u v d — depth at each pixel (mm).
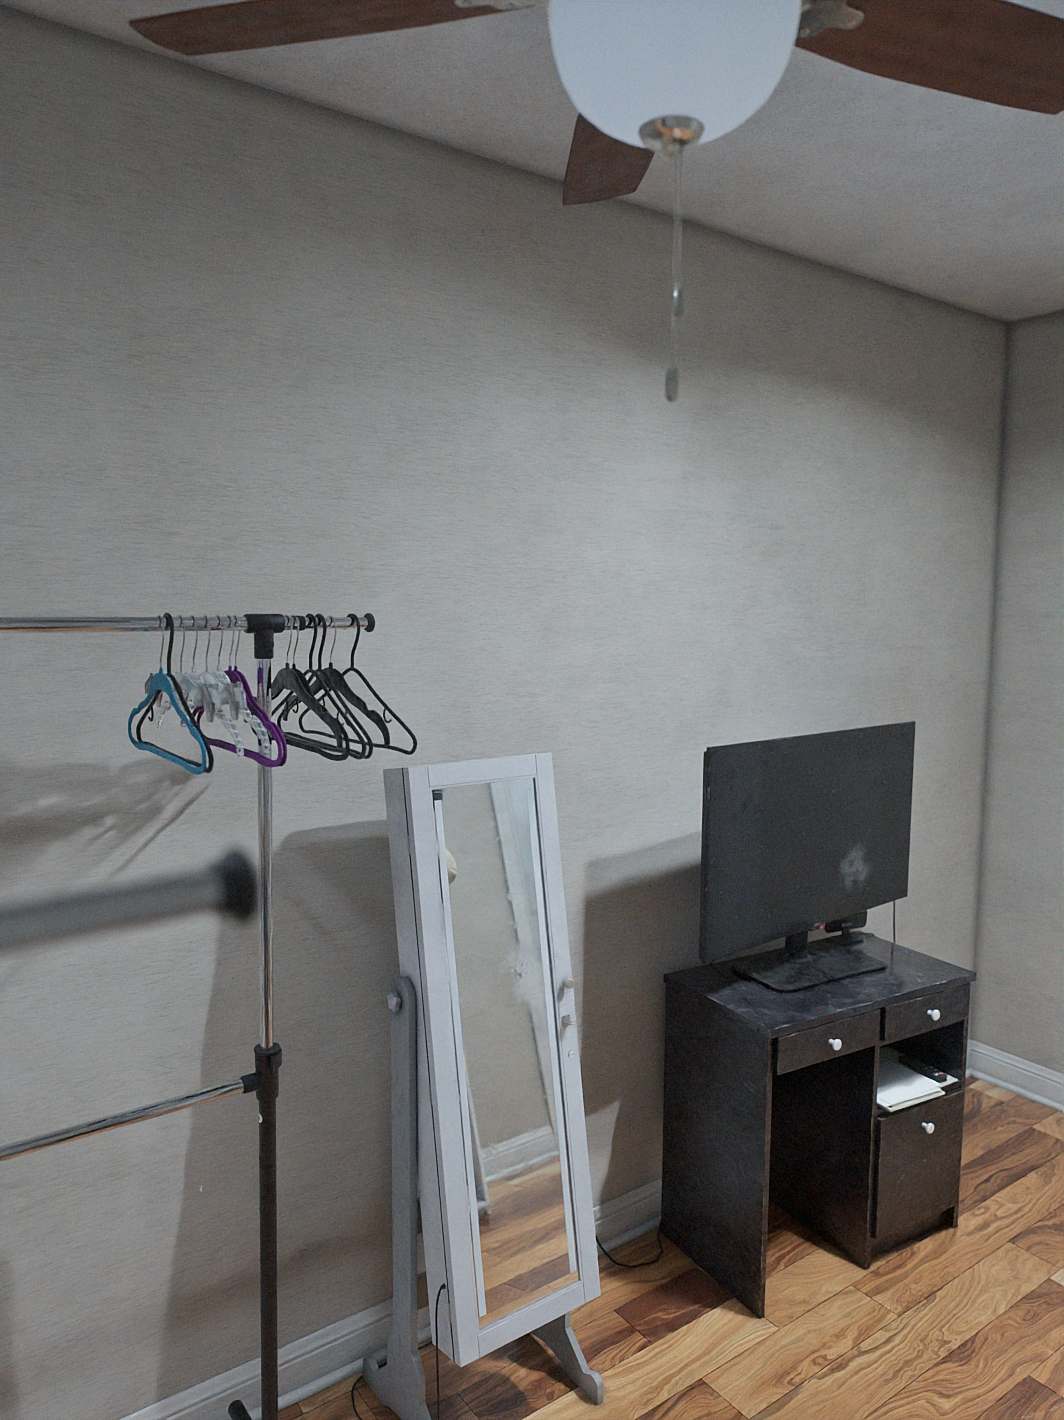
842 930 3152
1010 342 3694
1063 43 1296
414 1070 2124
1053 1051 3716
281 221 2084
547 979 2259
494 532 2459
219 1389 2223
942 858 3752
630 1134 2919
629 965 2856
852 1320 2597
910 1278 2760
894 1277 2764
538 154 2333
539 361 2492
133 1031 2054
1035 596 3673
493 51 1898
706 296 2801
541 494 2532
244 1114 2212
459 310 2348
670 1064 2873
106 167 1882
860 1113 2782
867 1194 2774
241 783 2141
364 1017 2367
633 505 2713
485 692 2486
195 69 1959
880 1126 2750
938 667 3625
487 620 2470
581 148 1557
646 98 1095
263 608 2135
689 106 1103
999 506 3763
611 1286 2720
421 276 2283
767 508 3023
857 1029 2662
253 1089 1889
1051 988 3709
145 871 2039
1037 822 3715
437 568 2375
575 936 2728
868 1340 2527
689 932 2988
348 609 2250
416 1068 2134
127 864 2017
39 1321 1996
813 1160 2945
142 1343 2123
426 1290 2271
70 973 1972
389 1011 2406
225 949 2153
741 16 1035
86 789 1959
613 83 1092
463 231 2336
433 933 2093
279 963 2229
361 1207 2408
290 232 2097
